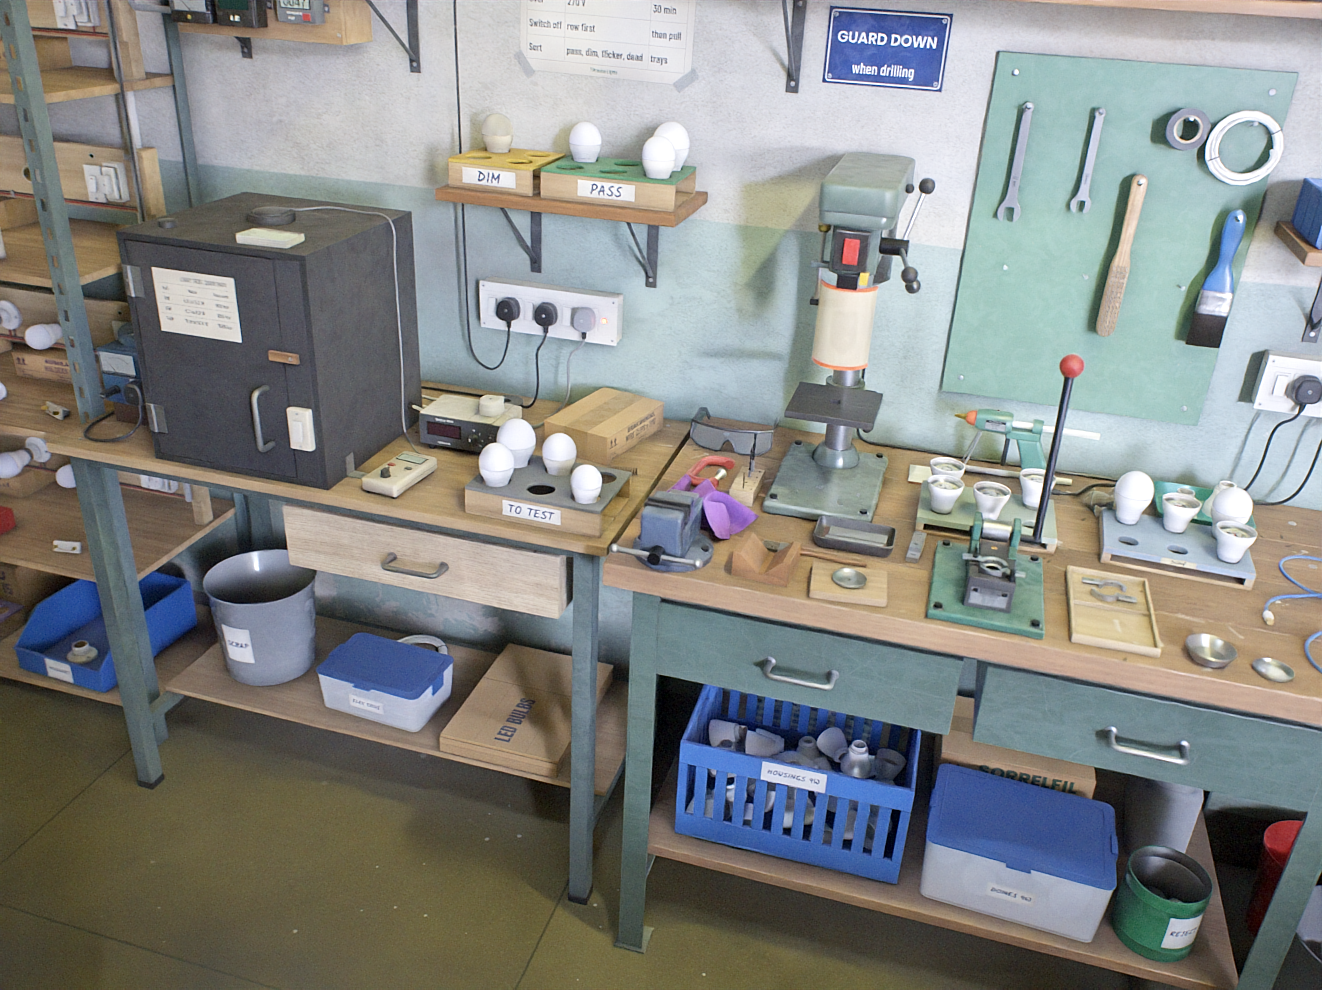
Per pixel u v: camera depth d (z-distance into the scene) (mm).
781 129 1928
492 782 2411
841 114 1890
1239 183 1727
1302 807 1531
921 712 1640
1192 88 1718
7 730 2488
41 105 1876
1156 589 1661
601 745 2262
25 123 1874
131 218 2386
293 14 1832
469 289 2230
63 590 2595
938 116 1848
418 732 2272
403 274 1987
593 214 1859
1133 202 1779
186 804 2308
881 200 1592
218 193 2299
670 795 2111
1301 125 1708
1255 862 2277
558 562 1795
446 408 2027
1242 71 1690
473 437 1978
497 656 2522
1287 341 1843
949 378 2018
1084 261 1868
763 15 1858
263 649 2333
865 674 1640
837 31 1835
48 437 2171
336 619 2647
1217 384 1903
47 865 2143
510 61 2011
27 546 2392
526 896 2131
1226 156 1744
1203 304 1808
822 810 1894
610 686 2442
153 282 1785
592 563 1779
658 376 2193
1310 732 1482
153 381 1871
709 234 2043
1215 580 1681
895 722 1661
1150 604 1594
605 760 2222
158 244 1753
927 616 1556
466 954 2004
